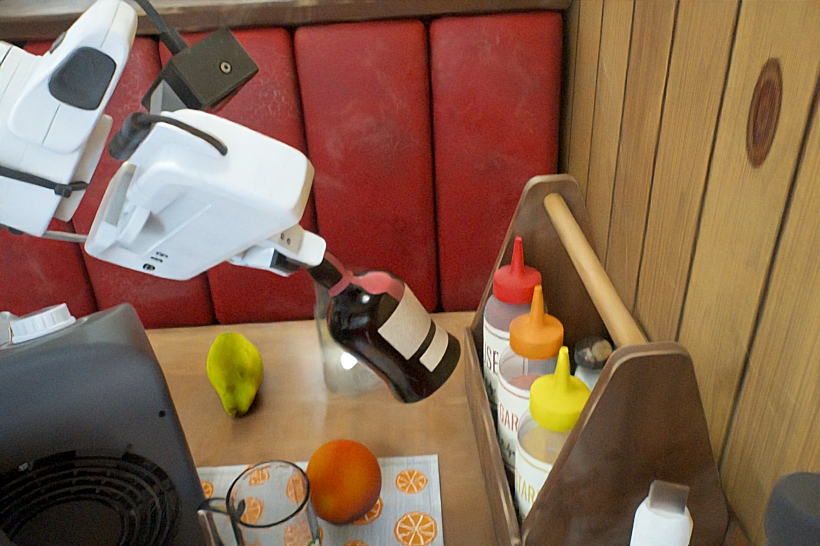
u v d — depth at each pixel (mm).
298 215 351
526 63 1176
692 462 492
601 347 709
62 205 367
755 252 578
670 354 438
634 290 912
